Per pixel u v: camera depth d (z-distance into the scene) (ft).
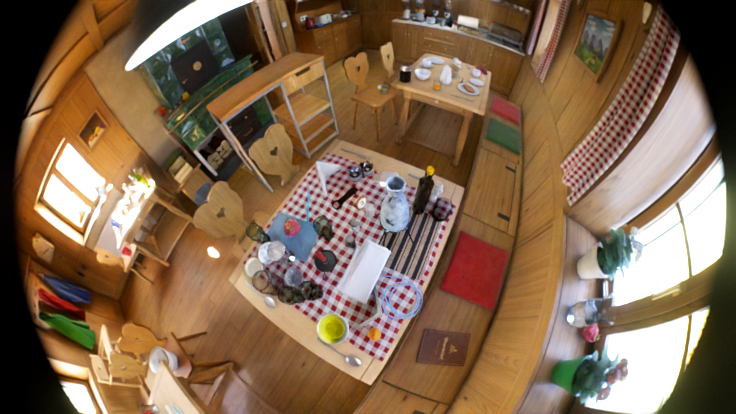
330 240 2.897
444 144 7.088
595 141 1.353
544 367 1.233
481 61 8.168
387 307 2.393
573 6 1.457
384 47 5.998
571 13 1.666
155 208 6.050
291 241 2.907
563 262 1.823
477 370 2.355
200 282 4.932
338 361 2.062
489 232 3.783
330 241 2.889
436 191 2.875
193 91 4.323
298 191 3.358
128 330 1.667
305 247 2.851
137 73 3.029
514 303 2.575
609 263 1.094
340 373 3.771
